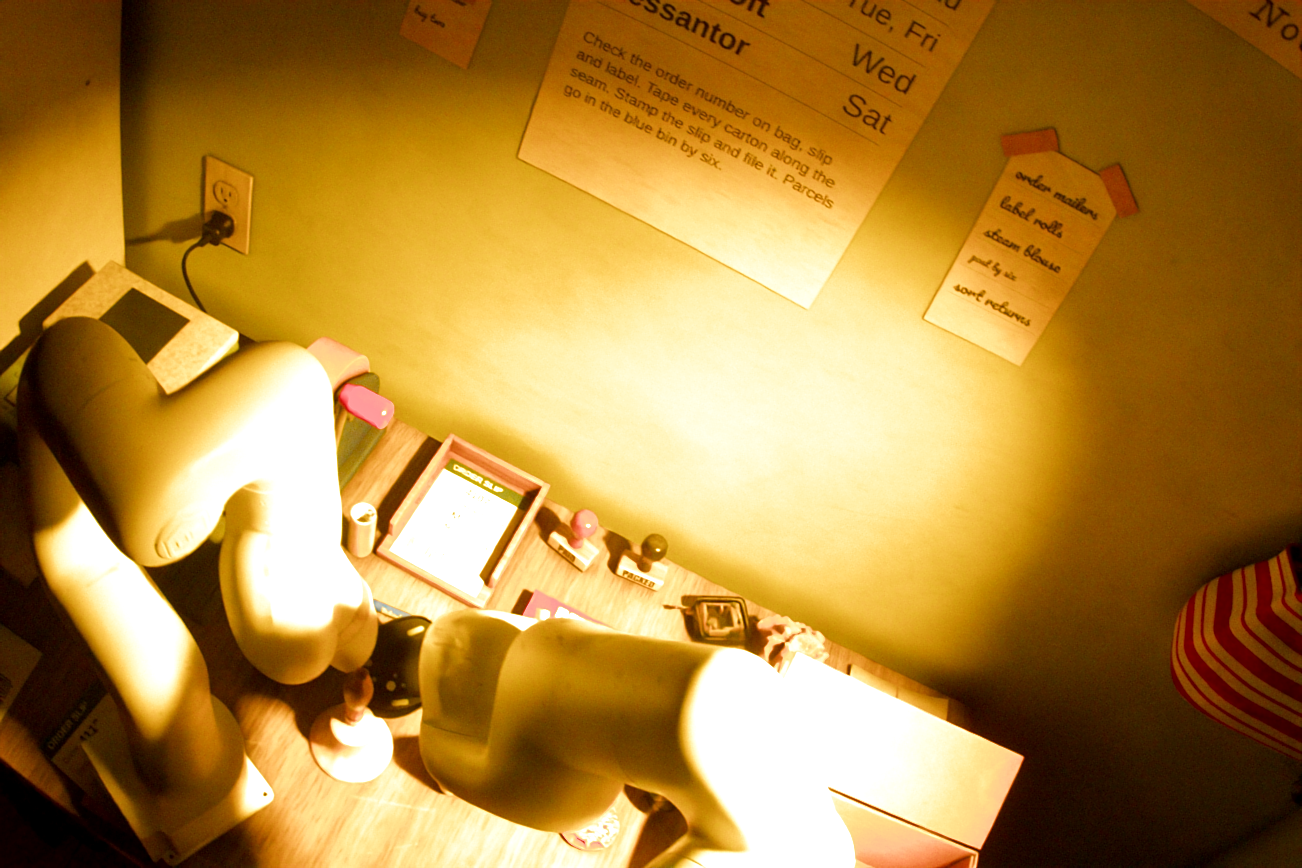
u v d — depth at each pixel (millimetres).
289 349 535
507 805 524
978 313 821
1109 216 717
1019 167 720
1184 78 620
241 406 497
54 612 837
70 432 466
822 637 1088
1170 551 915
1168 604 962
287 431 515
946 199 764
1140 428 836
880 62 704
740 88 759
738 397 978
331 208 986
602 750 472
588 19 758
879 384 910
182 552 490
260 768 830
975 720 1200
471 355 1062
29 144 807
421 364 1098
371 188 951
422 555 1023
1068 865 1384
